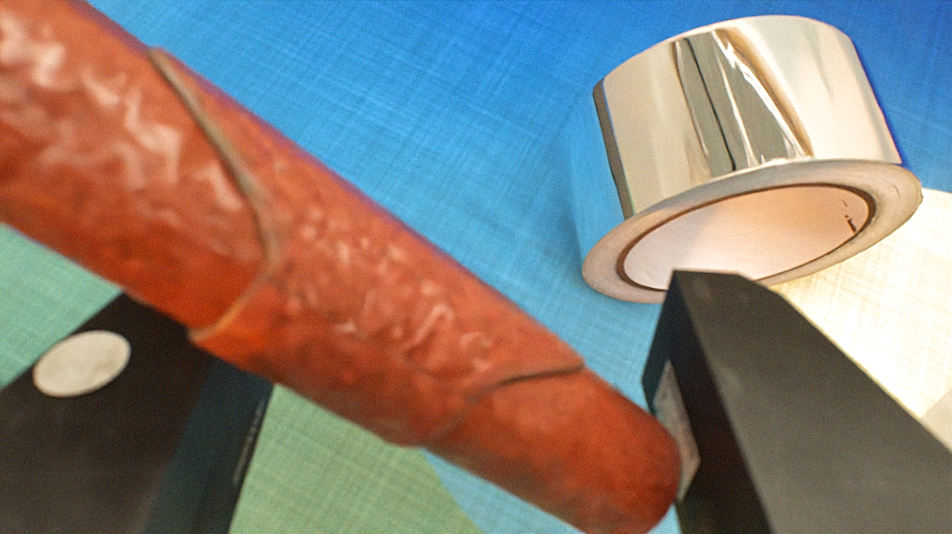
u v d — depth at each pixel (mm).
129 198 55
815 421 79
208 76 294
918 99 329
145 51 63
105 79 54
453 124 296
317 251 62
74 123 52
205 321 62
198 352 83
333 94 297
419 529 225
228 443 89
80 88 53
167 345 84
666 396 100
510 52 317
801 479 72
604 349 258
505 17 326
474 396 72
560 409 79
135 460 70
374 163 284
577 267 272
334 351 64
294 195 62
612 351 258
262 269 60
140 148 55
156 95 57
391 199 277
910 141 317
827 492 71
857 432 78
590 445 82
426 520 226
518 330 77
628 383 253
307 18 313
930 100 330
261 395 104
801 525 68
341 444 234
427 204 278
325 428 236
